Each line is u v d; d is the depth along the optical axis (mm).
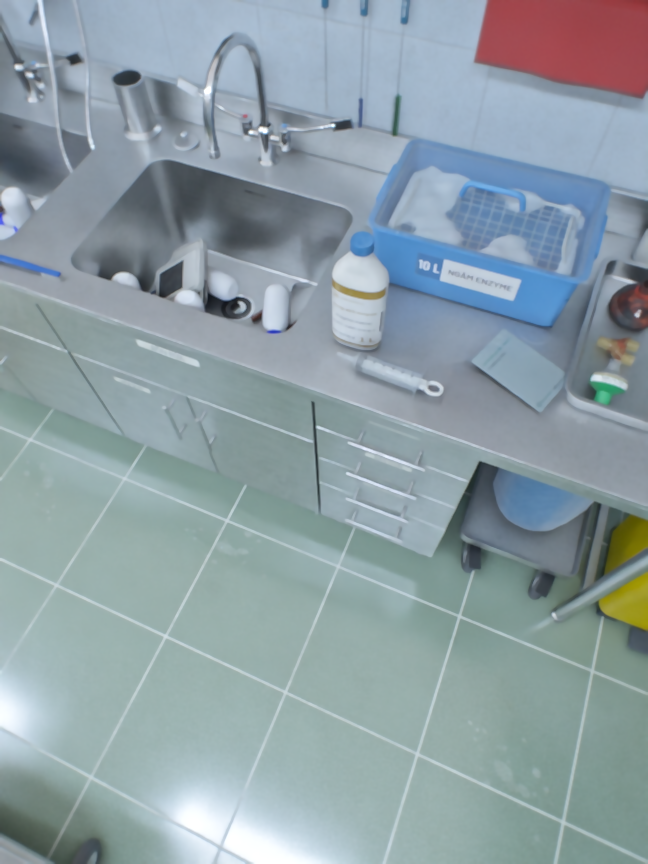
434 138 1292
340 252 1275
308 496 1689
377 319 1063
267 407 1314
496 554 1863
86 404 1799
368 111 1301
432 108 1238
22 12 1451
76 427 2116
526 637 1740
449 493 1307
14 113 1538
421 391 1099
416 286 1204
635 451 1030
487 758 1591
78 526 1933
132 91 1376
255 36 1262
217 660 1725
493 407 1079
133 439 1903
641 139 1124
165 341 1182
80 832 1526
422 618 1772
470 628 1755
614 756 1588
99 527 1930
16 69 1487
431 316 1185
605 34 929
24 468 2040
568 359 1128
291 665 1714
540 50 985
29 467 2041
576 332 1159
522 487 1525
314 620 1775
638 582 1498
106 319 1205
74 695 1685
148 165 1430
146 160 1437
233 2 1220
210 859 1493
